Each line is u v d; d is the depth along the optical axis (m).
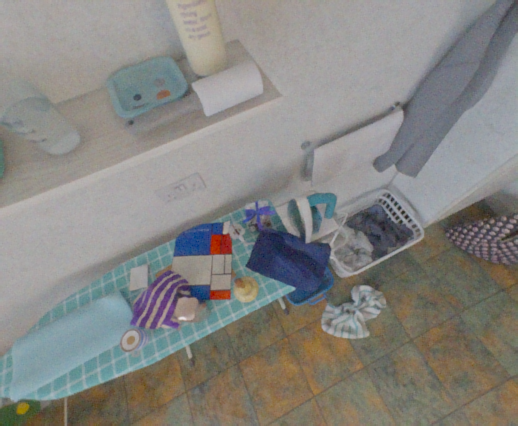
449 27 0.740
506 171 1.082
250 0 0.454
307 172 1.010
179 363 1.504
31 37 0.378
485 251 1.529
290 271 0.802
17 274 0.791
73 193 0.628
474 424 1.283
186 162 0.711
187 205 0.884
